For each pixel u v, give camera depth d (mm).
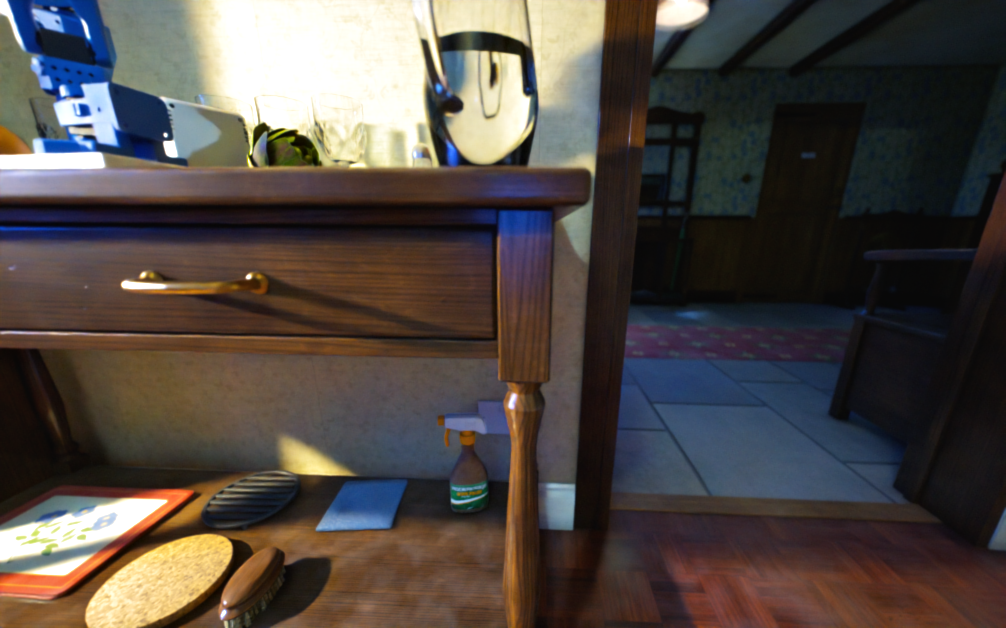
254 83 709
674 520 993
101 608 562
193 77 711
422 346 342
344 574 643
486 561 670
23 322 356
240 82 710
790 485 1134
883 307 3915
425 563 665
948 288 3769
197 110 521
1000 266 868
